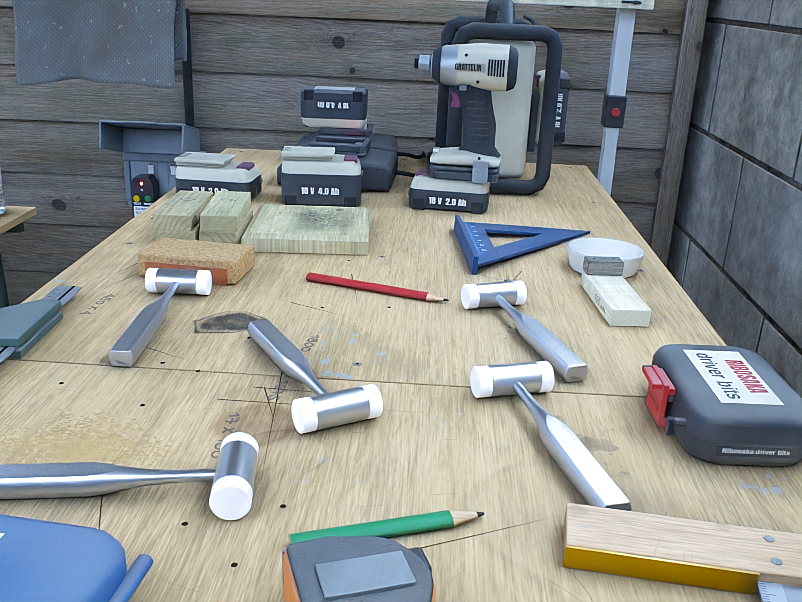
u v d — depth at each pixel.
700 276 1.712
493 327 0.794
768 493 0.544
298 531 0.488
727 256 1.559
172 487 0.525
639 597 0.445
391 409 0.633
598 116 1.760
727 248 1.571
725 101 1.614
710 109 1.700
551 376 0.654
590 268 0.892
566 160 1.797
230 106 1.793
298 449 0.574
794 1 1.313
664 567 0.453
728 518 0.516
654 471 0.565
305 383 0.643
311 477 0.542
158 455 0.558
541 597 0.443
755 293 1.414
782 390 0.596
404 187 1.323
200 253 0.884
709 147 1.696
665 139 1.767
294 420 0.596
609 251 1.005
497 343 0.758
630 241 1.087
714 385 0.599
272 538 0.481
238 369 0.687
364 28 1.723
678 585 0.456
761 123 1.427
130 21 1.443
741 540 0.468
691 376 0.612
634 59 1.713
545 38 1.213
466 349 0.743
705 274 1.682
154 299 0.827
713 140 1.676
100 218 1.902
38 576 0.382
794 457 0.565
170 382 0.660
